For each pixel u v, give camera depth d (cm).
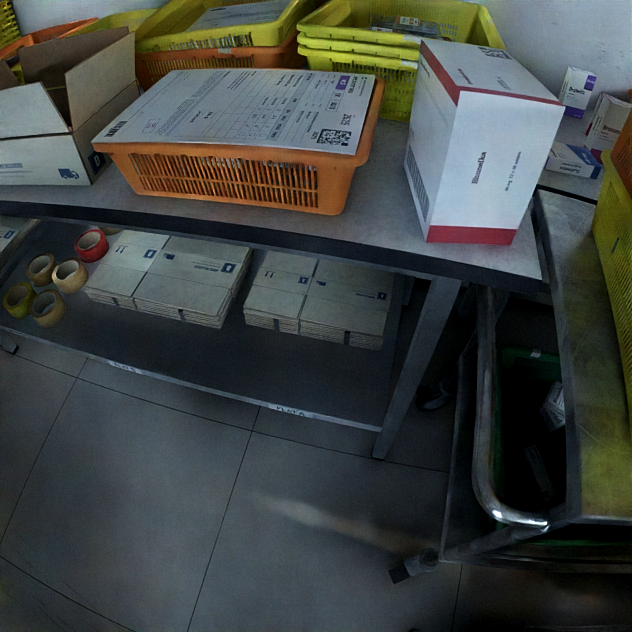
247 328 100.3
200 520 92.7
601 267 44.6
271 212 45.0
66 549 85.2
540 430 77.7
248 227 43.7
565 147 57.7
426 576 84.1
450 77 30.2
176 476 99.3
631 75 65.3
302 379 92.0
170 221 45.7
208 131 39.1
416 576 84.3
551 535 64.4
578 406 33.7
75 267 111.4
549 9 61.8
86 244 117.9
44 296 102.4
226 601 80.9
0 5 74.4
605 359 36.7
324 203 42.8
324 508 95.0
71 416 108.2
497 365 75.6
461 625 76.2
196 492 97.0
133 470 99.7
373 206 45.6
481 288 51.2
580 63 68.3
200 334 99.3
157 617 77.4
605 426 32.3
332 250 43.5
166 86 47.8
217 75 49.2
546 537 64.2
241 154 37.5
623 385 34.8
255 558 87.5
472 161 33.8
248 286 108.3
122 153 41.3
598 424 32.5
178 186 44.9
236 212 45.1
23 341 123.9
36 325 100.9
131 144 38.9
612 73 66.9
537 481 68.7
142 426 107.4
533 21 65.1
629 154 35.0
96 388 114.0
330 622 78.3
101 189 49.1
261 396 89.5
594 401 33.9
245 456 103.1
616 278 39.9
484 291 50.5
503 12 65.8
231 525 92.2
